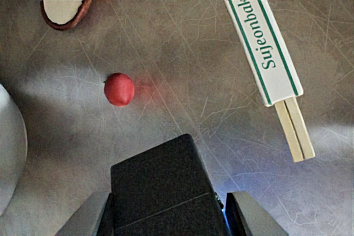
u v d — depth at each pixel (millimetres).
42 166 293
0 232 343
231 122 204
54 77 274
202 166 115
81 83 259
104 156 255
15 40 297
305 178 185
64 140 275
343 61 169
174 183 112
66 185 279
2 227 340
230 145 205
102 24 244
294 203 189
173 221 100
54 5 250
